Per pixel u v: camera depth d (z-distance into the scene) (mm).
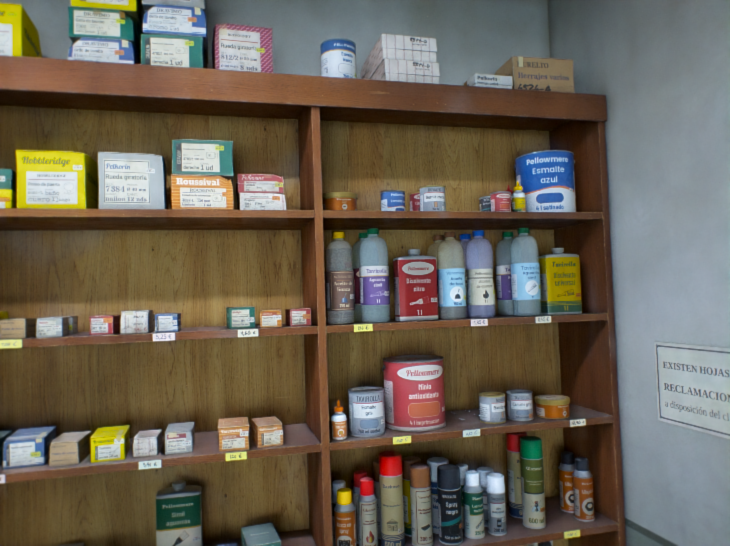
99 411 1553
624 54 1613
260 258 1679
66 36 1592
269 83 1436
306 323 1474
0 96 1463
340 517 1461
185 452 1394
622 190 1633
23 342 1287
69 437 1365
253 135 1692
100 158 1358
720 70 1308
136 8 1408
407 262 1561
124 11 1406
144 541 1565
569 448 1863
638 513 1598
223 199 1433
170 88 1376
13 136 1533
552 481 1878
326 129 1748
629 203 1607
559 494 1882
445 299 1594
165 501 1478
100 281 1569
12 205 1337
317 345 1463
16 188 1373
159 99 1521
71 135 1569
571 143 1817
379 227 1711
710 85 1336
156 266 1607
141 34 1397
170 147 1632
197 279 1633
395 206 1640
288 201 1708
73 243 1557
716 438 1340
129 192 1373
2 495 1486
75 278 1554
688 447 1422
